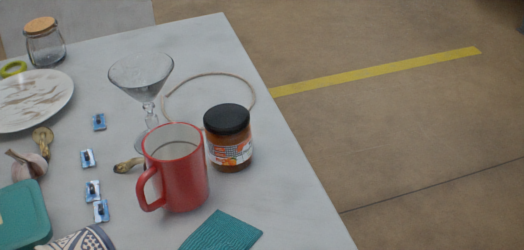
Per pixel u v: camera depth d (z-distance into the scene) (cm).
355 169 183.5
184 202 69.7
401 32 257.2
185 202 69.8
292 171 76.3
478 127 196.5
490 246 152.1
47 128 83.5
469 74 225.1
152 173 65.9
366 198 172.3
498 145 187.5
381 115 206.2
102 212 70.8
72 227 70.2
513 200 165.7
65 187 76.5
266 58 244.7
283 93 221.8
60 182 77.4
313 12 278.9
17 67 105.9
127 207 72.7
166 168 65.8
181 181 67.4
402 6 279.9
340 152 190.9
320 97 218.0
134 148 82.6
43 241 60.8
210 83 95.5
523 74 223.1
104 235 60.9
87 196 73.9
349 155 189.3
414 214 165.2
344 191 175.6
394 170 181.6
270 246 65.9
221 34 109.7
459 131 195.4
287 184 74.3
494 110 204.1
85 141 84.8
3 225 62.3
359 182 178.4
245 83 94.8
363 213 167.3
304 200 71.7
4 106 94.0
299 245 65.7
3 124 88.2
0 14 128.2
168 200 69.7
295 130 202.4
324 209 70.2
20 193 66.7
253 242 66.2
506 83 218.3
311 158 189.5
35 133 83.1
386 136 196.1
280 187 74.0
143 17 137.0
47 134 84.1
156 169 66.4
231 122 73.0
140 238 68.1
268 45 254.0
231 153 74.3
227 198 73.0
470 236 156.0
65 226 70.4
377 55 241.3
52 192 75.8
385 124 201.7
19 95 96.6
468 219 161.4
